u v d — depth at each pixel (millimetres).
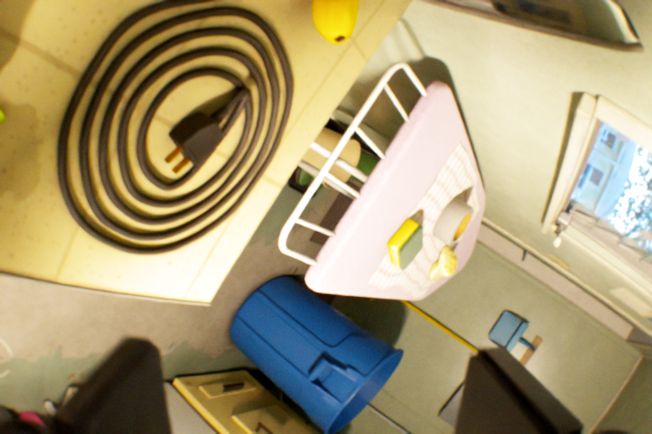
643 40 295
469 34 559
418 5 568
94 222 274
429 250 1056
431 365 2952
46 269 254
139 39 224
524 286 2819
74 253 271
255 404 2377
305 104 391
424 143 678
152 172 293
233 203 388
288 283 2432
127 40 222
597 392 2395
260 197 415
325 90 402
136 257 325
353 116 1672
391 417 2966
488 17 299
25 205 219
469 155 908
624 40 241
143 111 262
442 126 701
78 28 190
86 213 265
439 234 970
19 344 1201
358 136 2054
